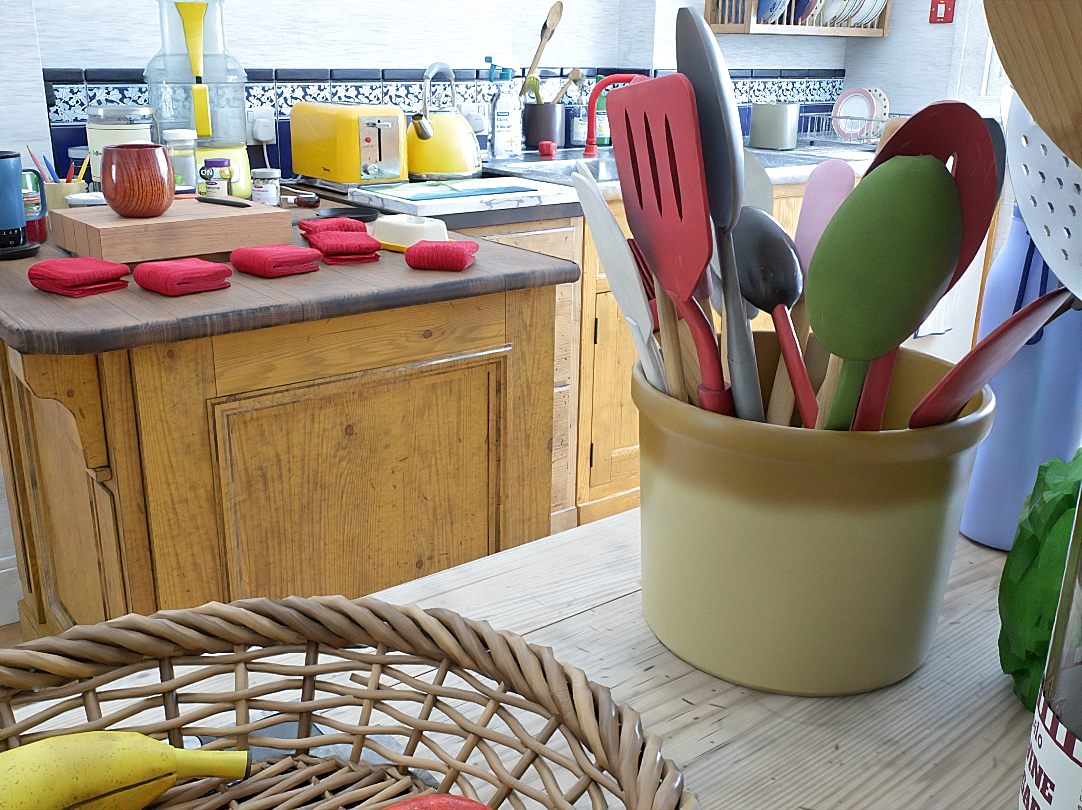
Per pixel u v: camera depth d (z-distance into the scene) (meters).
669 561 0.565
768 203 0.669
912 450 0.493
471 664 0.422
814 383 0.660
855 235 0.419
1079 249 0.417
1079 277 0.410
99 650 0.414
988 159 0.420
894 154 0.419
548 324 1.779
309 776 0.404
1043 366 0.663
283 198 2.406
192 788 0.395
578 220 2.443
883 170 0.408
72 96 2.349
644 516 0.590
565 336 2.494
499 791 0.385
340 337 1.543
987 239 3.580
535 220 2.342
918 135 0.416
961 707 0.541
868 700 0.546
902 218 0.414
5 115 2.046
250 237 1.703
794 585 0.522
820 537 0.510
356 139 2.400
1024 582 0.526
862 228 0.417
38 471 1.910
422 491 1.719
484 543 1.831
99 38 2.360
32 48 2.044
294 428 1.545
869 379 0.484
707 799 0.472
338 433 1.593
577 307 2.511
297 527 1.592
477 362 1.703
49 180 1.942
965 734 0.520
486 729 0.403
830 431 0.489
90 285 1.475
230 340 1.441
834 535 0.509
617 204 2.503
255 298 1.468
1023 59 0.304
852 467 0.493
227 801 0.391
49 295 1.466
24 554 2.045
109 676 0.415
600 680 0.559
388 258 1.756
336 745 0.433
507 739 0.398
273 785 0.402
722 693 0.550
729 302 0.488
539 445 1.838
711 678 0.562
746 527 0.521
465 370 1.702
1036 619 0.521
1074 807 0.316
